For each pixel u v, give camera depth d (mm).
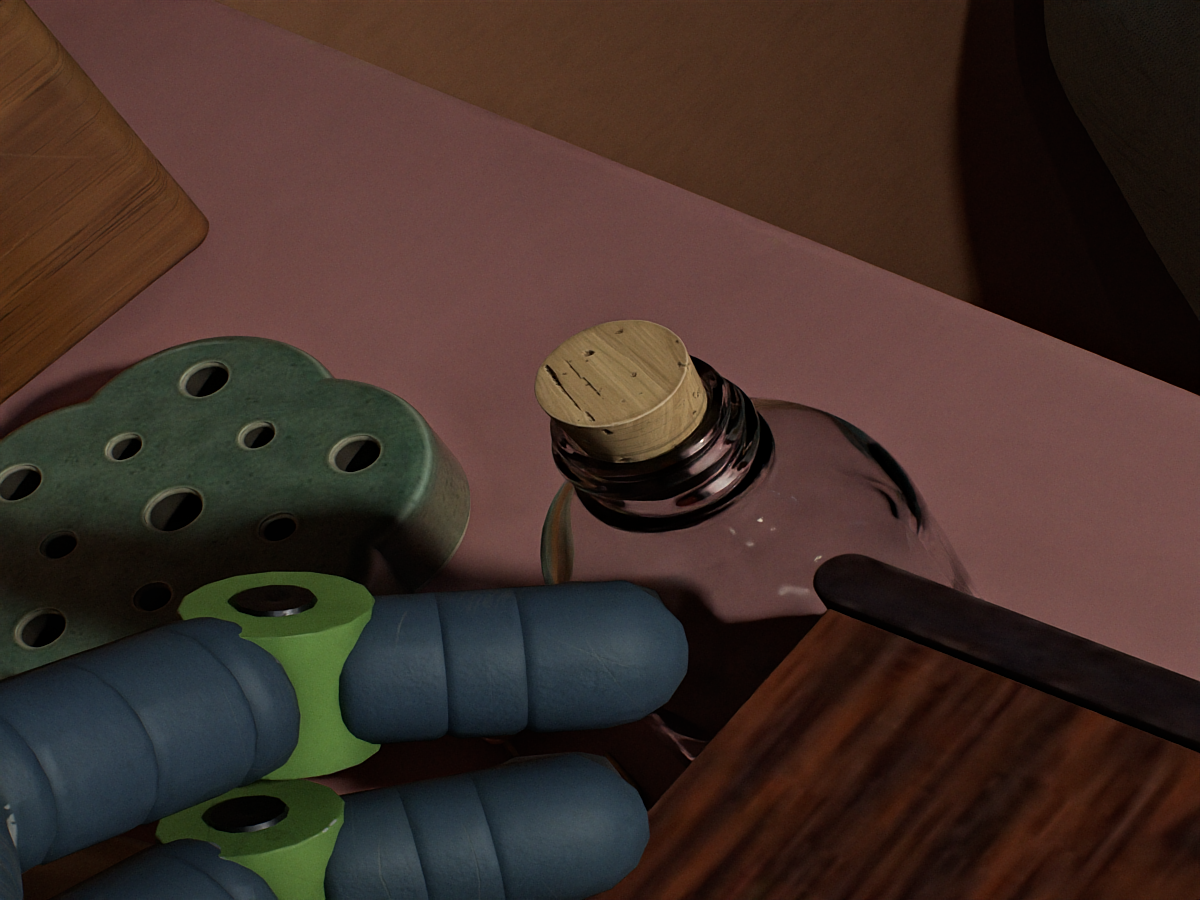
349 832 262
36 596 446
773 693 291
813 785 284
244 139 515
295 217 501
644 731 423
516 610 264
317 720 261
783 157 908
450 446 463
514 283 479
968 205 982
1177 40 845
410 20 782
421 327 479
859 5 898
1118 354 1085
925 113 944
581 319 471
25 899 391
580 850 263
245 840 260
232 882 256
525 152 495
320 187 503
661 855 284
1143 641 410
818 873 278
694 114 873
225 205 507
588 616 263
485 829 263
